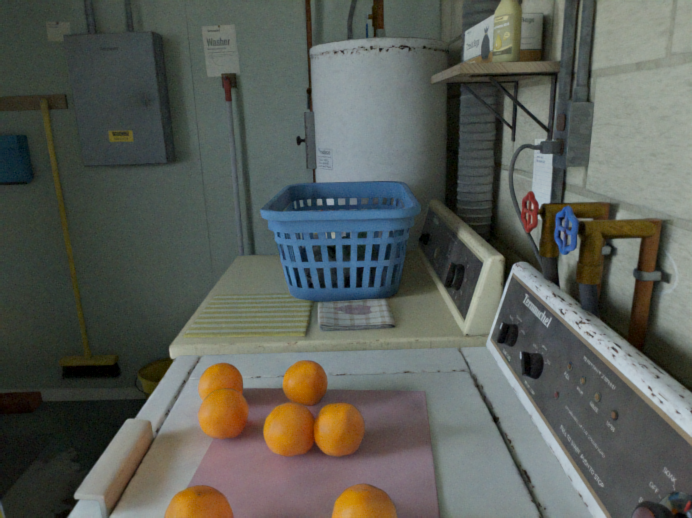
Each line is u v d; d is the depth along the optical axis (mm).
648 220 656
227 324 1094
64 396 2566
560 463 631
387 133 1650
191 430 725
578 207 782
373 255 1421
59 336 2488
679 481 443
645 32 699
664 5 655
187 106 2199
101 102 2078
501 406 769
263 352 1016
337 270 1180
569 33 896
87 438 2262
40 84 2167
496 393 805
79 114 2089
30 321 2465
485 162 1341
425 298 1230
